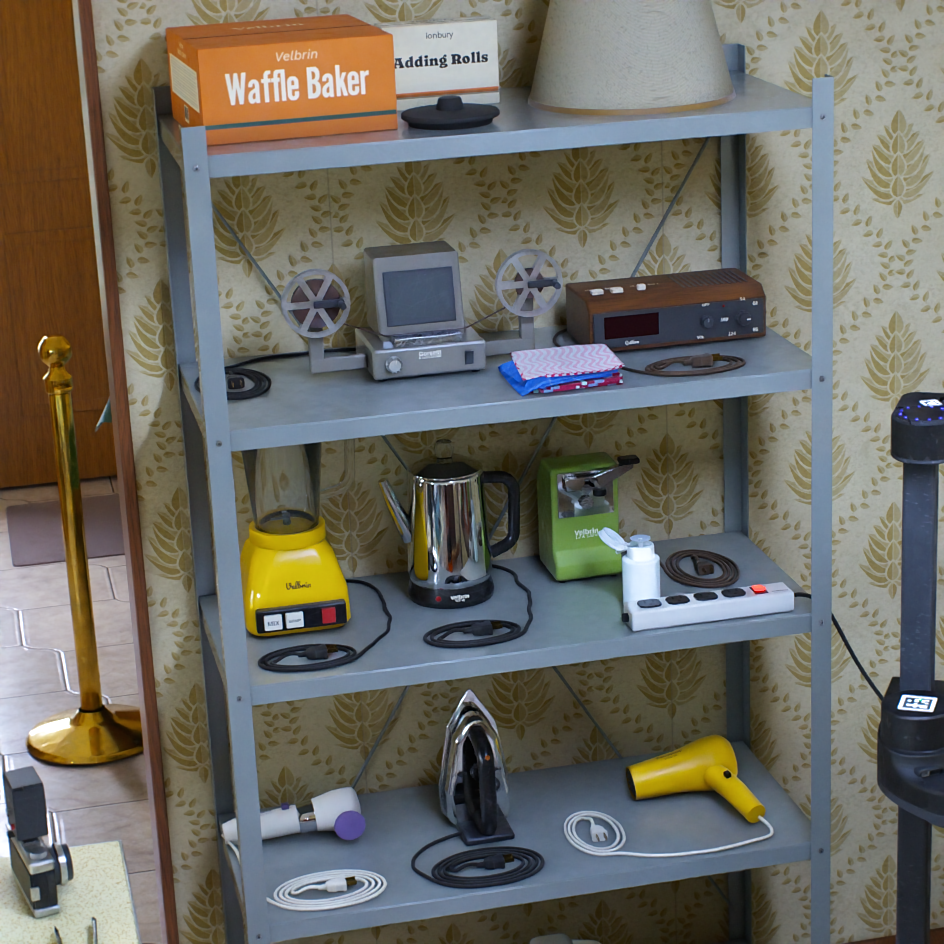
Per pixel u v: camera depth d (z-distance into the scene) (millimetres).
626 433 3755
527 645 3396
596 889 3522
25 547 6622
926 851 2822
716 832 3632
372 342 3402
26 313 6996
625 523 3801
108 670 5734
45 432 7124
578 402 3282
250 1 3411
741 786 3674
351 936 3906
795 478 3850
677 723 3933
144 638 3648
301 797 3808
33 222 6928
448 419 3243
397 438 3664
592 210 3630
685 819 3679
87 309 7036
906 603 2729
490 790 3590
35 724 5436
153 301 3508
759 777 3814
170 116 3387
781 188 3694
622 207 3640
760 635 3460
